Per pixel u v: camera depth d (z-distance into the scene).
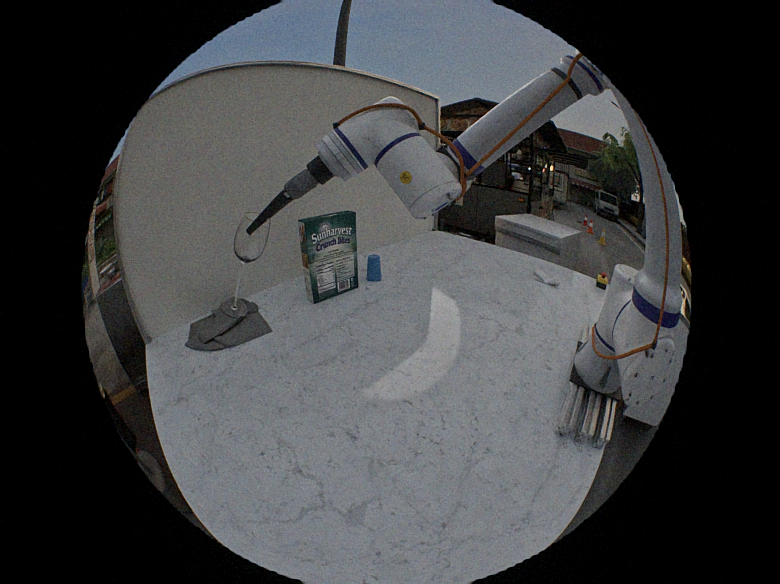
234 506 0.252
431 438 0.454
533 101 0.310
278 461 0.383
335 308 0.902
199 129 0.566
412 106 1.285
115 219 0.390
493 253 1.439
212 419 0.437
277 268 1.048
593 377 0.447
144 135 0.361
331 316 0.857
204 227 0.743
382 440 0.453
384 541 0.245
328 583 0.112
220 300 0.878
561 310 0.869
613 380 0.404
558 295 0.980
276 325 0.800
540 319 0.822
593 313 0.833
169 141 0.486
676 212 0.112
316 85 0.829
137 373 1.042
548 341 0.708
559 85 0.248
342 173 0.413
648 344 0.207
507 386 0.565
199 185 0.669
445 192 0.371
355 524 0.278
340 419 0.498
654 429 0.516
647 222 0.213
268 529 0.229
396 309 0.899
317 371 0.627
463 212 3.636
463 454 0.411
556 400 0.495
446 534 0.251
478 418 0.490
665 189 0.123
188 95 0.435
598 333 0.464
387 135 0.368
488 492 0.321
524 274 1.177
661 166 0.105
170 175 0.556
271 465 0.371
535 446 0.393
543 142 2.976
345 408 0.526
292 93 0.774
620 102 0.124
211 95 0.521
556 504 0.237
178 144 0.526
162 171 0.520
